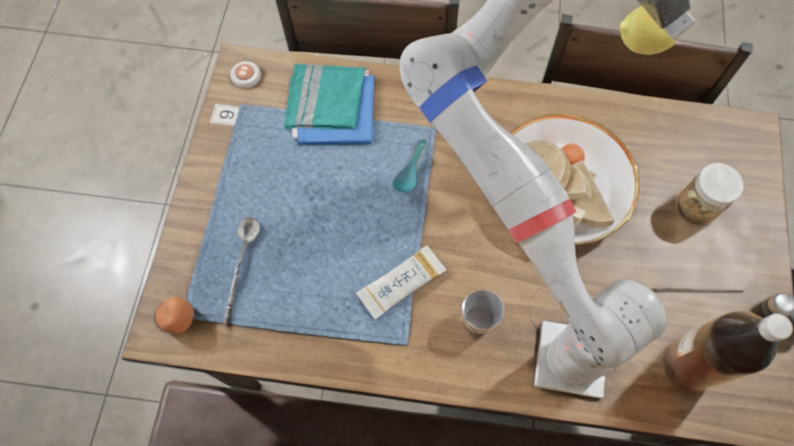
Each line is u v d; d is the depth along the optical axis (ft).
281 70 4.456
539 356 3.697
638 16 3.179
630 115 4.378
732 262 3.992
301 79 4.396
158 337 3.740
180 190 4.096
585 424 3.616
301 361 3.705
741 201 4.151
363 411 4.467
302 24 4.423
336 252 3.945
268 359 3.706
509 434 4.426
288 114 4.285
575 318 2.748
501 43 2.769
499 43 2.770
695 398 3.674
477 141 2.717
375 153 4.211
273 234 3.982
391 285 3.824
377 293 3.810
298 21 4.397
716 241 4.042
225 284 3.853
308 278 3.878
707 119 4.380
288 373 3.678
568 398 3.659
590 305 2.678
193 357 3.701
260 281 3.865
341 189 4.107
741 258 4.003
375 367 3.701
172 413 4.431
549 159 3.860
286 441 4.378
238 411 4.445
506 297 3.876
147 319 3.778
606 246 4.014
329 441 4.384
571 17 4.108
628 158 4.064
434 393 3.653
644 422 3.618
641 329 2.683
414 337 3.772
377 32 4.443
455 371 3.703
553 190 2.716
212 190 4.101
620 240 4.031
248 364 3.692
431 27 4.354
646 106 4.408
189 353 3.709
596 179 4.159
